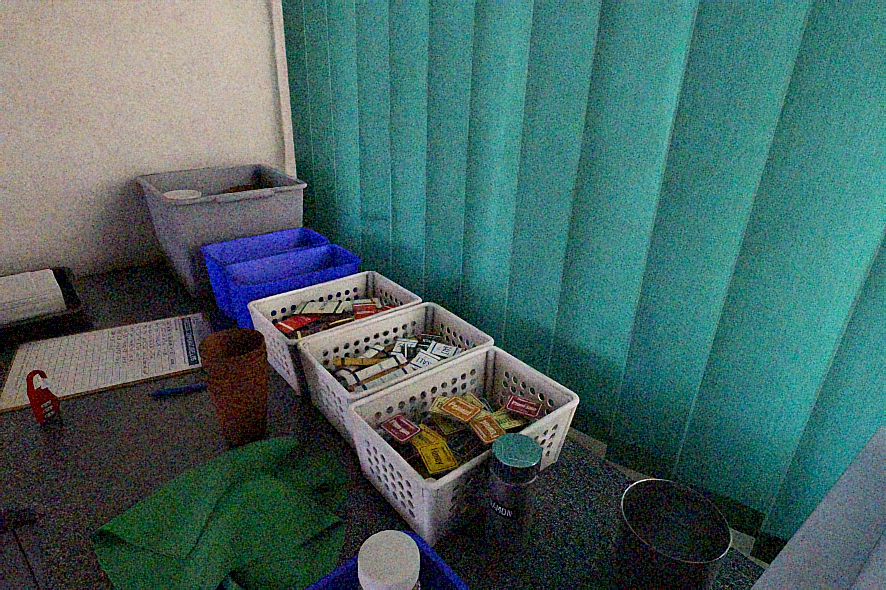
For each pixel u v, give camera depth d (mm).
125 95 1153
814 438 566
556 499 660
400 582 379
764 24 524
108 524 581
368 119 1103
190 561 550
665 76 615
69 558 561
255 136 1361
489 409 725
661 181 625
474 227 929
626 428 764
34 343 939
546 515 637
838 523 344
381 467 621
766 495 648
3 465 678
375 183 1152
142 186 1185
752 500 660
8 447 708
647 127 646
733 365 618
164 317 1052
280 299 923
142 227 1266
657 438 745
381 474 629
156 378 858
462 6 835
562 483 685
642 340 706
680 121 594
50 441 721
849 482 378
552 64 720
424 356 810
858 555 322
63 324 986
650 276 671
